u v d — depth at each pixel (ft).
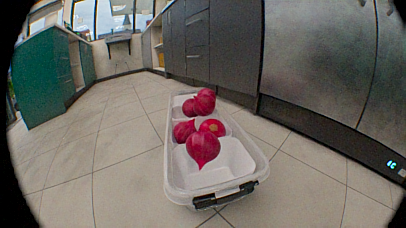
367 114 0.600
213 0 1.754
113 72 6.932
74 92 2.660
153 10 7.108
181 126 1.002
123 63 7.247
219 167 1.033
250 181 0.565
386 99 0.363
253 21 1.406
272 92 1.575
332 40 0.746
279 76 1.422
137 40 7.289
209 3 1.866
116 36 5.305
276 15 1.126
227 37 1.863
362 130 0.667
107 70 6.544
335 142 1.019
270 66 1.477
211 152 0.681
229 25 1.738
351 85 0.721
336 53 0.764
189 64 3.043
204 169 0.988
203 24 2.186
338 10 0.530
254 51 1.587
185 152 0.860
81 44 3.214
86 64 4.134
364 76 0.564
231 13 1.612
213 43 2.159
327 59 0.873
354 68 0.643
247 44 1.631
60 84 1.684
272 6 1.103
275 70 1.439
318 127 1.200
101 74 6.299
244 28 1.561
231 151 0.966
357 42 0.515
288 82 1.348
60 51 1.497
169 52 3.864
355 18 0.413
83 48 3.543
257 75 1.685
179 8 2.657
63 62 1.784
